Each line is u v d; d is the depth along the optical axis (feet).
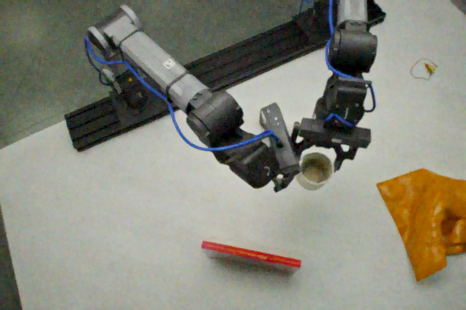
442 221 2.661
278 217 2.959
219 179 3.128
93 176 3.208
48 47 7.654
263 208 2.997
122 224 3.009
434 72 3.397
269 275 2.773
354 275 2.736
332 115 1.898
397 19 3.778
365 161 3.122
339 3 2.053
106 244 2.945
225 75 3.437
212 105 1.627
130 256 2.893
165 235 2.949
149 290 2.775
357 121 1.906
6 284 5.590
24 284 2.835
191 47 7.410
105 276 2.837
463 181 2.976
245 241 2.892
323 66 3.569
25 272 2.876
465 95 3.344
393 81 3.450
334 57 1.884
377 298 2.654
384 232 2.859
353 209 2.952
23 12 8.191
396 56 3.573
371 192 3.003
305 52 3.592
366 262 2.771
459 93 3.356
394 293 2.660
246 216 2.977
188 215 3.008
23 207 3.119
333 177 3.077
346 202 2.980
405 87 3.415
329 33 3.548
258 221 2.954
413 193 2.941
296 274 2.765
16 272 2.879
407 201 2.944
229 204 3.028
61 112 6.919
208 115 1.609
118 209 3.066
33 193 3.171
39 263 2.904
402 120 3.269
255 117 3.369
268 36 3.604
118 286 2.800
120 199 3.103
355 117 1.892
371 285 2.697
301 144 2.462
